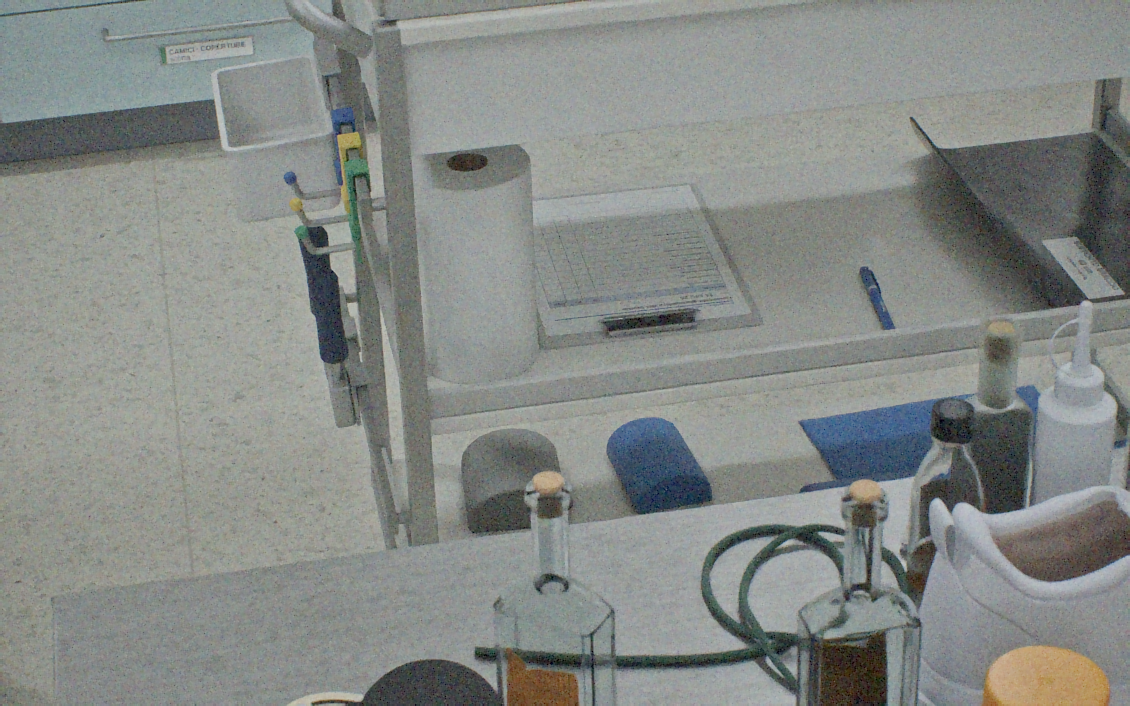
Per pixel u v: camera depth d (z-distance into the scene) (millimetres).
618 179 3751
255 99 2447
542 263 2453
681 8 2026
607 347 2306
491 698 1193
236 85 2435
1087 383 1249
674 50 2058
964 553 1087
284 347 3326
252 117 2456
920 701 1124
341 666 1237
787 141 3850
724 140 3862
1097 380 1251
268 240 3613
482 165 2214
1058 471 1269
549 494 1055
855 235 2490
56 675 1238
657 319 2342
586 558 1313
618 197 2579
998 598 1083
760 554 1302
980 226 2498
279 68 2434
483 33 2003
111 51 3757
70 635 1268
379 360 2668
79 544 2919
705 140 3865
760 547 1316
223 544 2908
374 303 2630
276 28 3791
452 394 2193
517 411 2216
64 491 3024
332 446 3095
